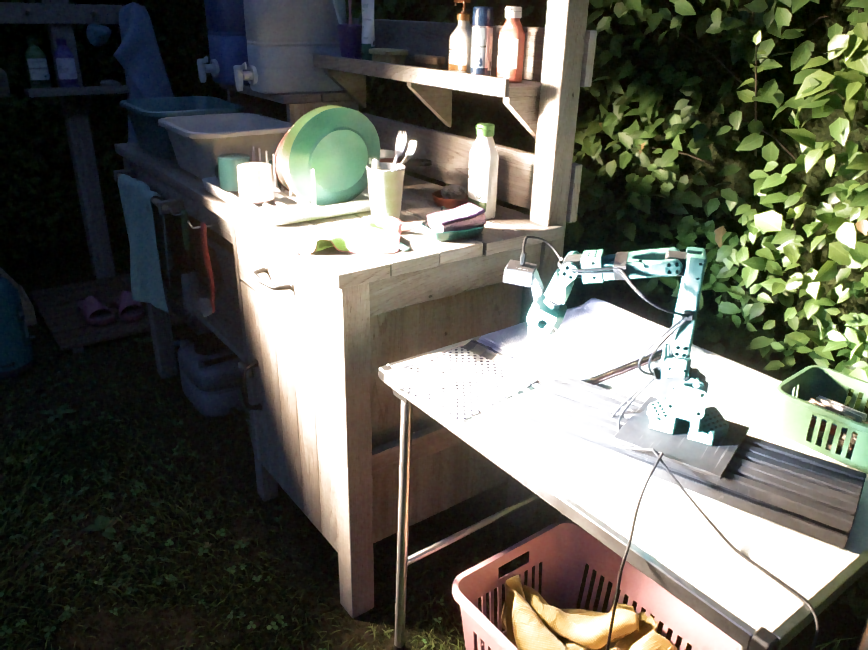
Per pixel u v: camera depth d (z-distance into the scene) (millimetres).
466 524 1919
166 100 2323
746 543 853
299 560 1779
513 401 1149
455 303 1545
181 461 2149
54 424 2318
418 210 1645
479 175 1550
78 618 1595
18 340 2572
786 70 1532
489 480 1840
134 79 3118
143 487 2008
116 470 2100
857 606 1564
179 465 2130
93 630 1566
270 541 1839
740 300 1636
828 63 1440
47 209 3718
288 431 1695
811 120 1489
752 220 1716
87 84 3546
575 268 959
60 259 3785
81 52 3445
